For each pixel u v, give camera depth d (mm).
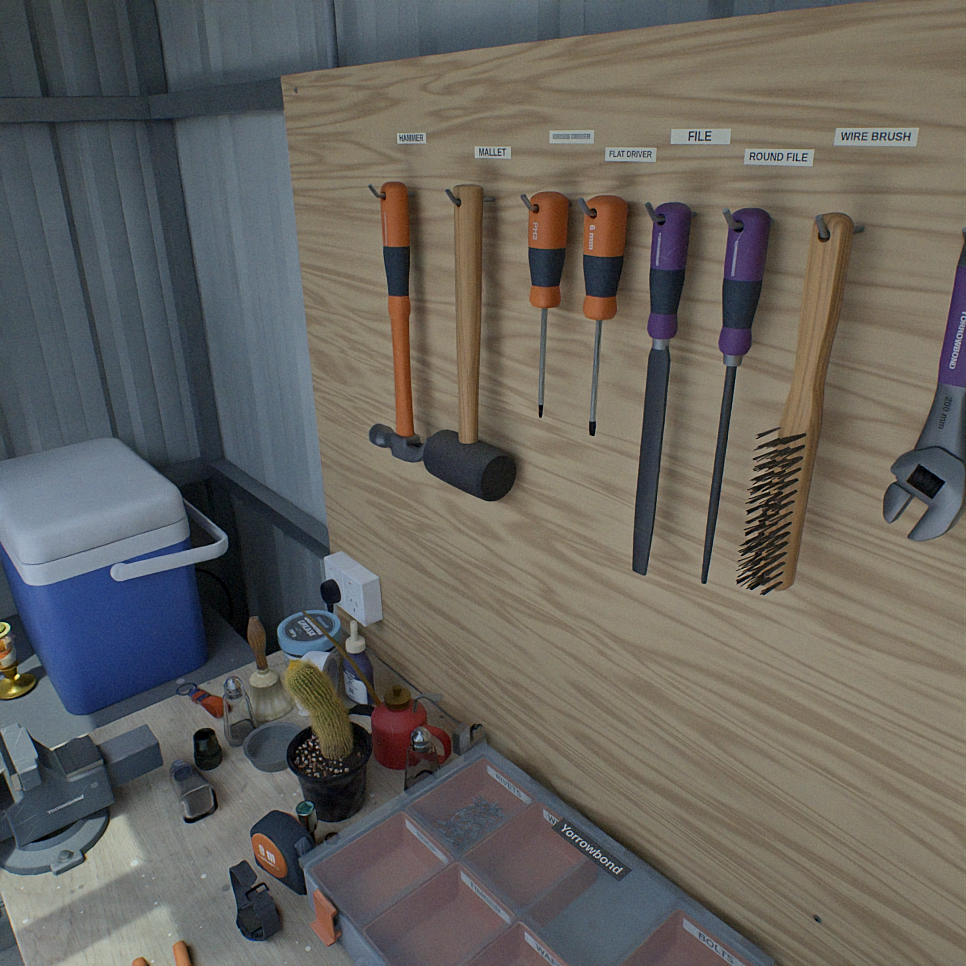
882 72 513
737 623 733
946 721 601
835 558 637
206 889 937
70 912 910
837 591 644
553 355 823
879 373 569
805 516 648
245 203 1388
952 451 511
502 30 825
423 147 892
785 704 715
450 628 1136
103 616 1272
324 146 1047
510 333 865
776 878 781
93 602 1254
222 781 1095
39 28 1395
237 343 1583
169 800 1065
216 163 1435
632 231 703
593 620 889
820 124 553
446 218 895
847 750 677
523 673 1025
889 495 548
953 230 507
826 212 567
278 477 1642
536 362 846
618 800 944
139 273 1617
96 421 1650
